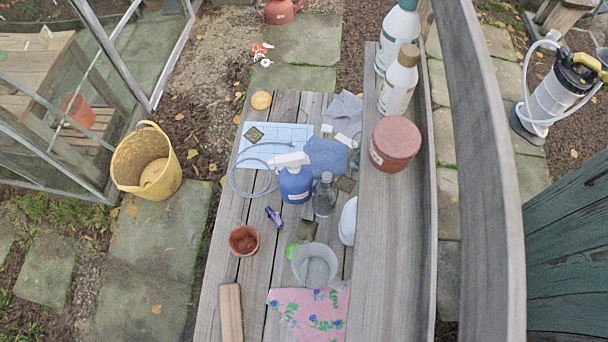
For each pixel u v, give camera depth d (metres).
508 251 0.274
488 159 0.342
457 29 0.454
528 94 2.177
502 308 0.261
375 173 0.648
